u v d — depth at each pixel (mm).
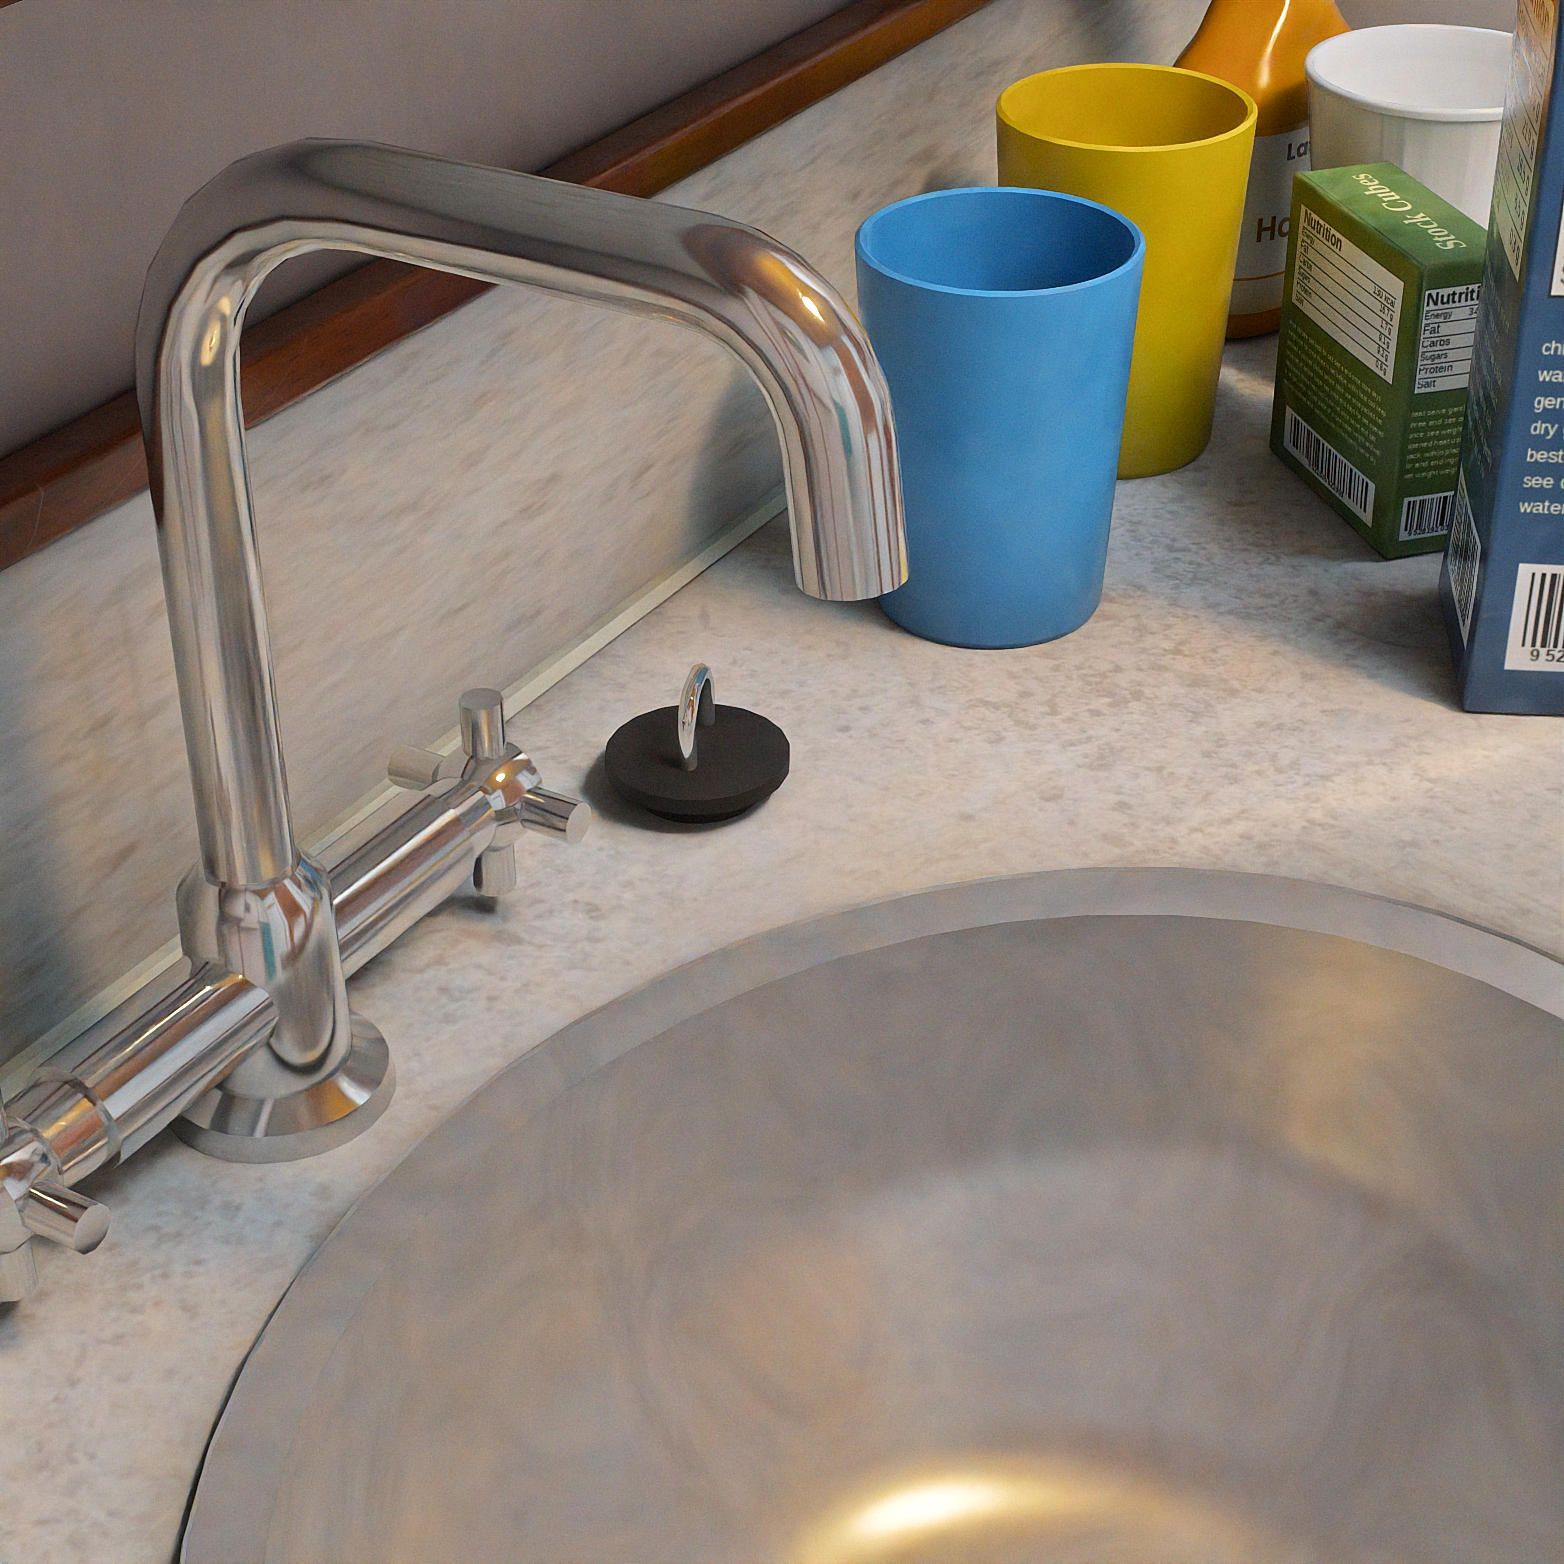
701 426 785
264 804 558
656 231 439
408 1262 563
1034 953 655
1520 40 684
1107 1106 672
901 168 845
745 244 435
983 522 735
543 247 448
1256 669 748
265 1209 571
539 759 714
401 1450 565
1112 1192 675
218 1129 583
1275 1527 650
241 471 524
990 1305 669
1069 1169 675
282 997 573
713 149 743
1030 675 747
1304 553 802
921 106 846
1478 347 728
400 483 671
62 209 569
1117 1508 658
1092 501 744
